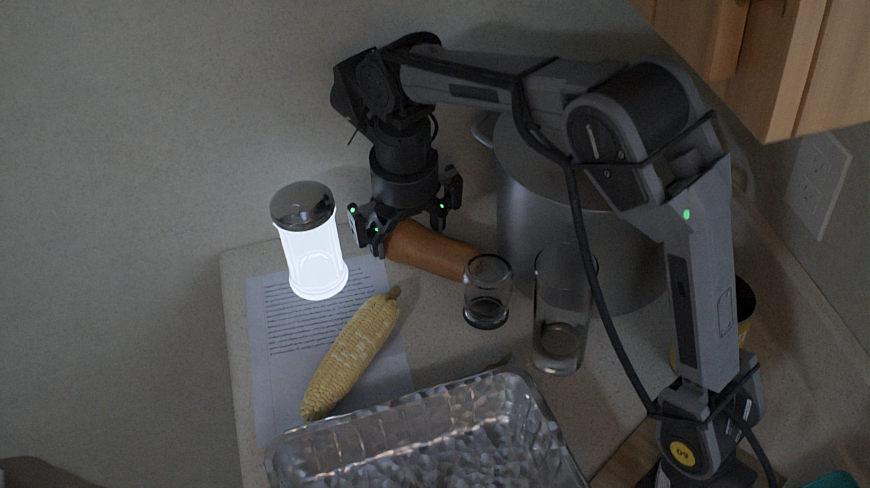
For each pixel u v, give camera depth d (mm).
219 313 1104
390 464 783
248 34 824
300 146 944
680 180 557
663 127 519
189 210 966
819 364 775
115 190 915
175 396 1205
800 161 763
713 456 602
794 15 303
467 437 800
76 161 872
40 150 848
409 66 659
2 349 1041
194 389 1205
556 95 554
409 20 864
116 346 1096
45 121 825
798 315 799
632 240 801
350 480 773
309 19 832
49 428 1184
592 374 849
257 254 1015
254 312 943
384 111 739
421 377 862
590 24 927
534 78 572
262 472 787
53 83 797
